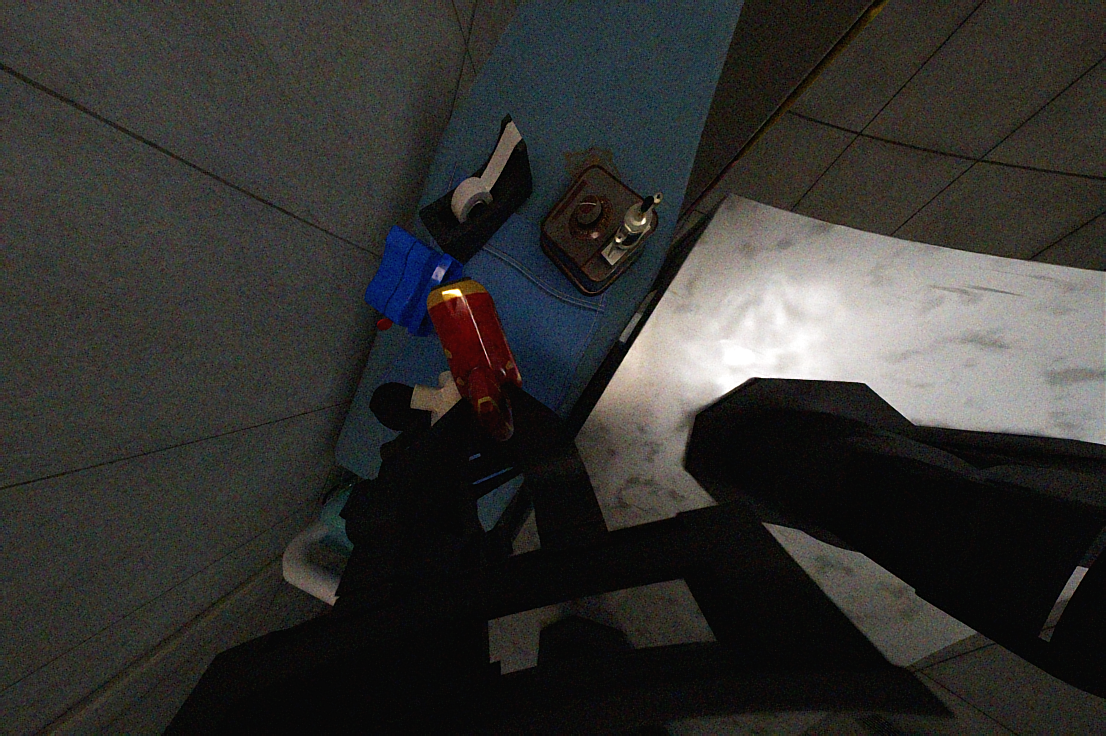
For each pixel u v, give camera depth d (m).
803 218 0.277
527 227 0.341
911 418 0.299
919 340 0.284
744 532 0.055
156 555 0.364
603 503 0.391
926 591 0.209
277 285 0.288
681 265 0.304
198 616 0.496
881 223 0.914
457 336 0.125
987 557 0.194
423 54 0.311
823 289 0.286
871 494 0.231
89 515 0.288
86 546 0.303
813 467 0.251
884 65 0.859
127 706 0.504
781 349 0.303
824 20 0.392
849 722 1.305
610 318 0.348
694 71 0.286
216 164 0.221
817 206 0.927
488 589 0.062
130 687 0.481
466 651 0.106
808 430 0.262
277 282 0.287
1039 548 0.189
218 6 0.202
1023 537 0.188
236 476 0.381
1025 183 0.869
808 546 0.346
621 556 0.058
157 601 0.411
